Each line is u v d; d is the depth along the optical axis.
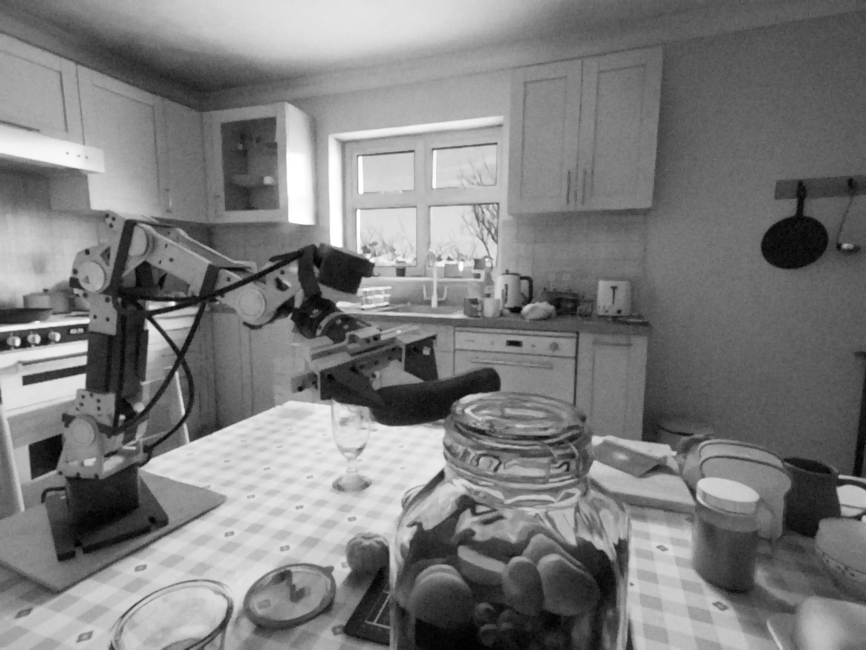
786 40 2.237
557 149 2.350
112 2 2.262
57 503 0.746
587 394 2.172
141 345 0.709
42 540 0.665
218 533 0.695
